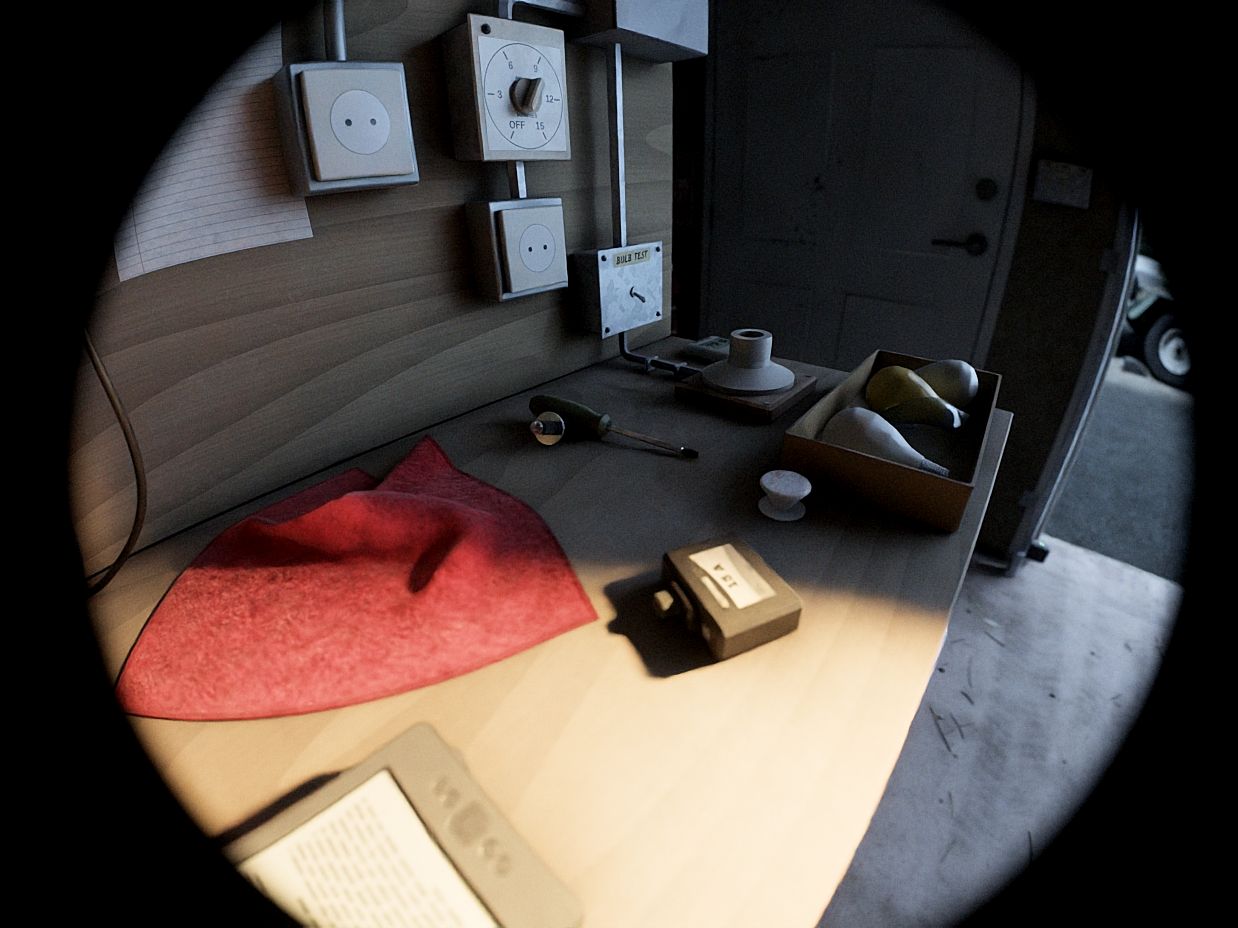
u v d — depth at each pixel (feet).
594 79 1.850
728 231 6.004
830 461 1.325
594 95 1.878
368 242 1.442
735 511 1.308
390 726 0.790
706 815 0.666
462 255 1.697
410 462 1.482
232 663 0.880
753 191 5.576
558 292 2.080
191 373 1.184
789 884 0.578
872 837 2.982
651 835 0.644
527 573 1.110
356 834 0.566
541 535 1.229
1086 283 3.856
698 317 6.810
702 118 5.599
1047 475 4.690
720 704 0.824
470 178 1.621
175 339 1.129
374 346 1.564
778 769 0.720
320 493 1.422
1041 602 4.685
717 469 1.499
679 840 0.637
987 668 4.072
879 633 0.939
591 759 0.745
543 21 1.597
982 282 4.453
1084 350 4.074
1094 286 3.818
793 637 0.942
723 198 5.864
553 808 0.679
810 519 1.269
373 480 1.481
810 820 0.650
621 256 2.058
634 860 0.616
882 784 0.689
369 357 1.563
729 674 0.876
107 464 1.068
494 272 1.670
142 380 1.092
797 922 0.536
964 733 3.568
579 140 1.903
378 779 0.634
